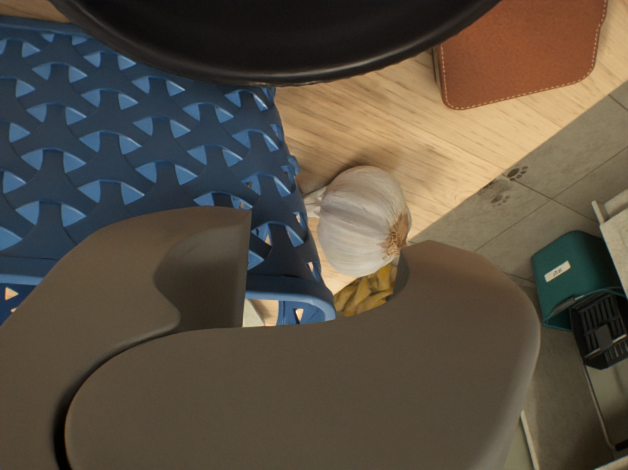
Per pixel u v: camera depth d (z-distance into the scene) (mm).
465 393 86
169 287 120
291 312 265
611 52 307
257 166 243
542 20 265
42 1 237
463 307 110
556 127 352
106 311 95
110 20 117
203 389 80
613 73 320
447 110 329
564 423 2387
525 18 264
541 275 2415
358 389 84
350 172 341
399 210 336
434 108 326
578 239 2341
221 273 143
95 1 115
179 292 127
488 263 149
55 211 200
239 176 238
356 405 81
